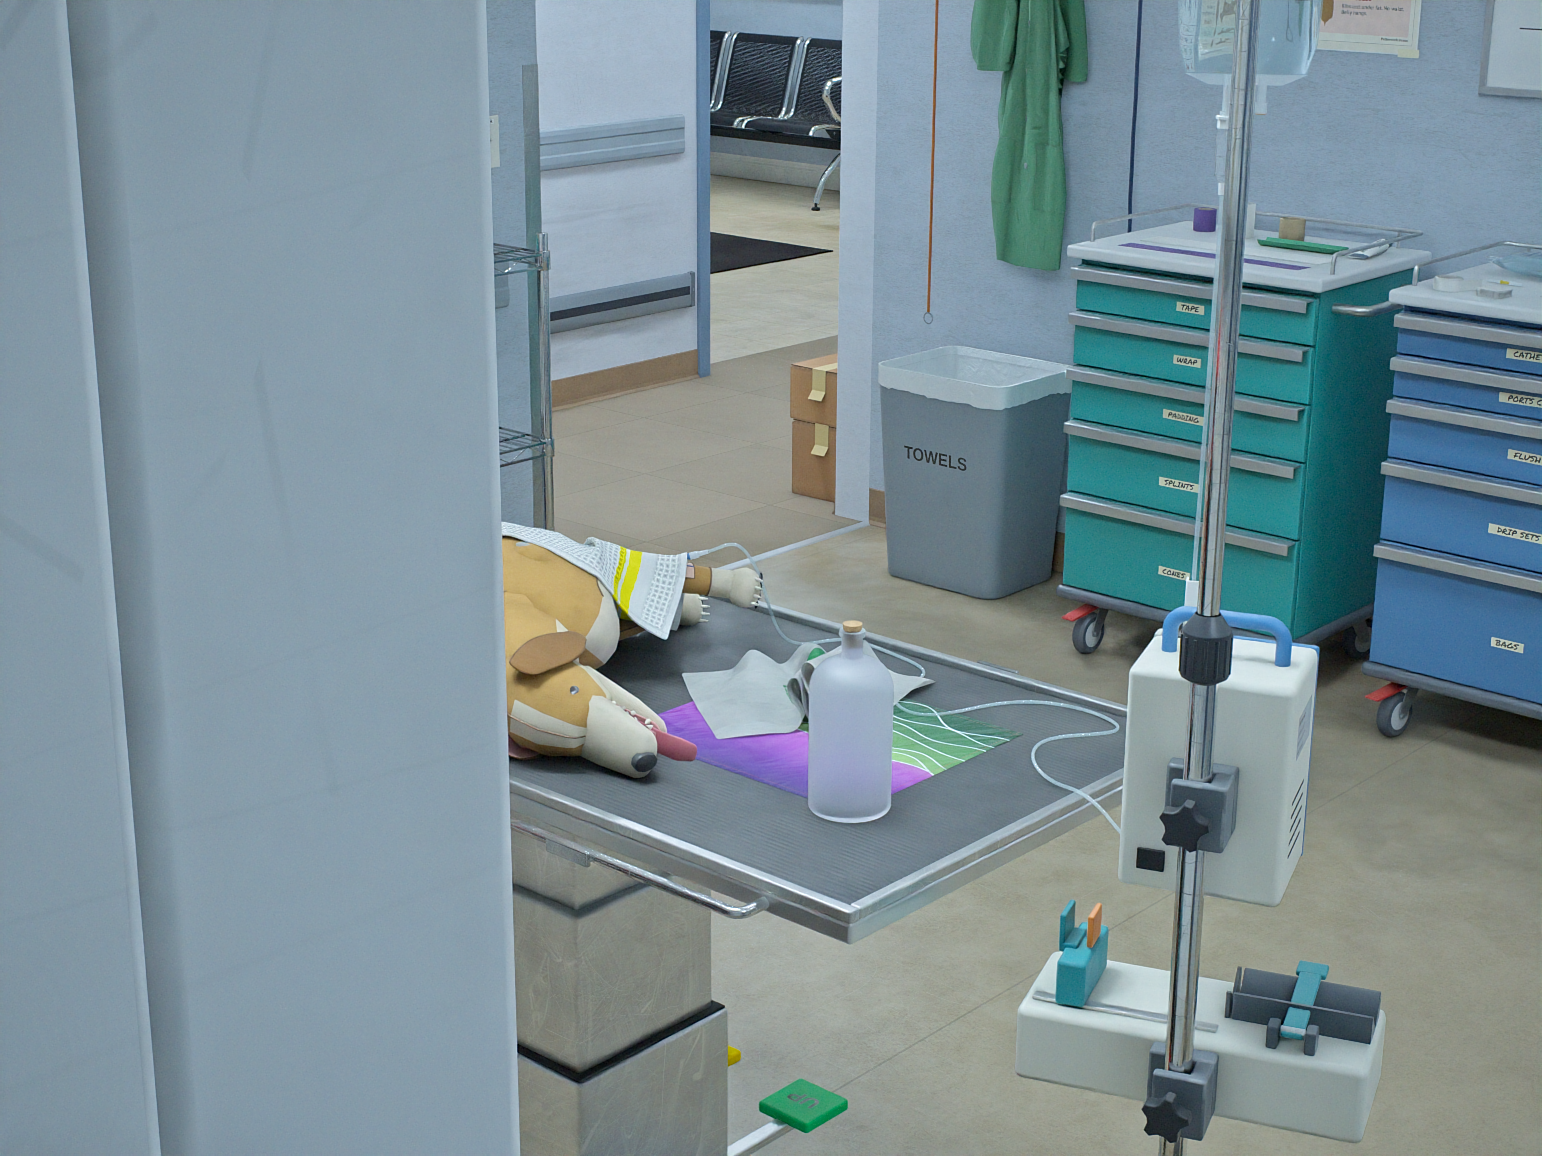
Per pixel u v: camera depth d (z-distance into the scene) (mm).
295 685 91
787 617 2919
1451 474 4628
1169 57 5465
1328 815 4500
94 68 79
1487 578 4616
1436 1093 3497
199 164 83
